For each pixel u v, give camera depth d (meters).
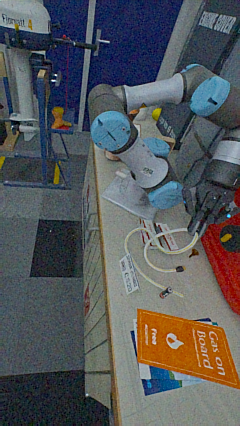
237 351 0.437
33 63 1.292
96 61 2.176
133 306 0.467
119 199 0.686
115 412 0.363
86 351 0.980
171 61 2.230
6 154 2.213
